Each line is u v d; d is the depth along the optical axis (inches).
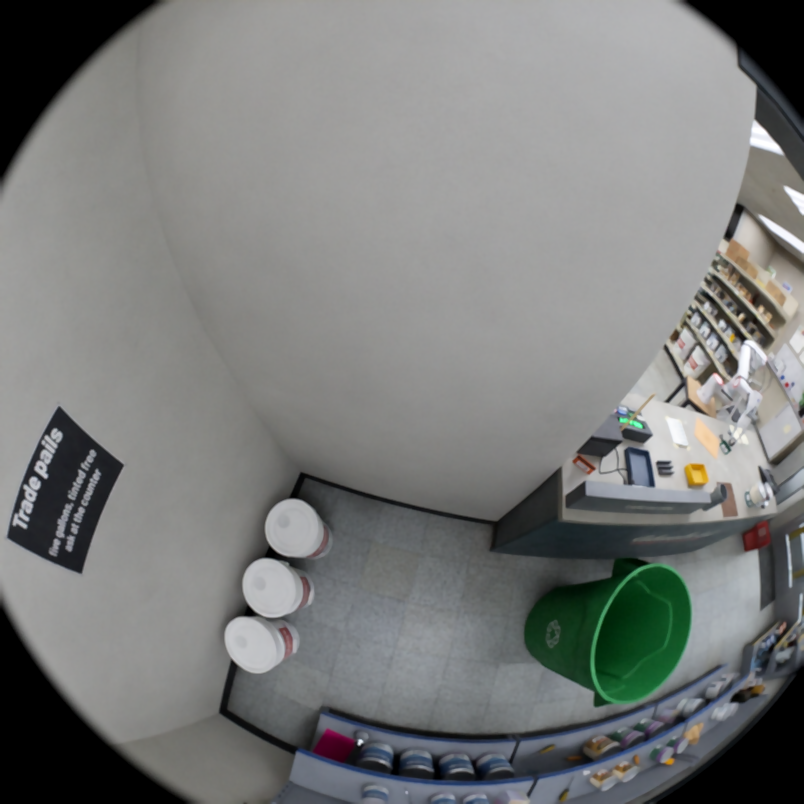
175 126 8.17
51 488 6.59
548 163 10.19
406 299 19.82
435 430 32.76
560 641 28.53
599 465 32.52
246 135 10.49
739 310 59.87
